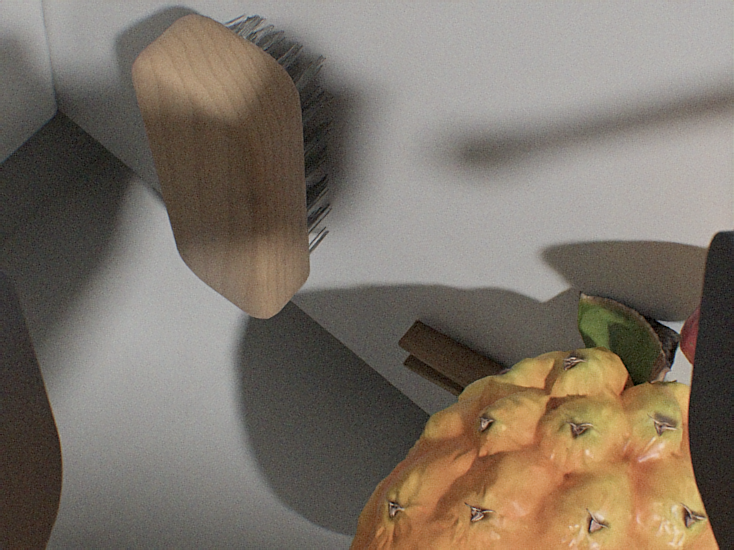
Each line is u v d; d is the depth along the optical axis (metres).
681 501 0.205
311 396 0.400
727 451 0.074
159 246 0.408
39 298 0.393
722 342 0.074
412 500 0.217
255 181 0.237
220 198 0.253
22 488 0.078
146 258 0.406
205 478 0.382
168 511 0.375
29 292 0.393
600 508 0.200
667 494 0.207
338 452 0.394
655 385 0.219
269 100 0.227
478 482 0.209
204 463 0.383
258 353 0.401
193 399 0.391
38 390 0.082
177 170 0.257
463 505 0.207
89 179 0.412
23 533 0.077
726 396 0.074
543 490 0.207
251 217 0.250
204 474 0.382
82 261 0.400
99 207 0.409
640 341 0.232
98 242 0.404
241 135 0.225
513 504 0.204
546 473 0.208
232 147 0.228
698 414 0.081
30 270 0.395
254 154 0.229
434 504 0.214
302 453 0.391
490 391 0.229
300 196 0.262
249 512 0.381
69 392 0.383
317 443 0.394
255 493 0.383
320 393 0.401
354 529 0.386
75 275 0.398
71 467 0.374
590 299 0.244
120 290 0.399
